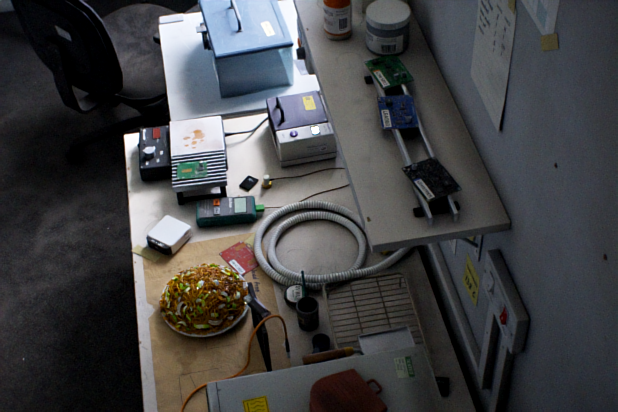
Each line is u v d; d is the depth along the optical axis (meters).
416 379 1.515
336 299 1.957
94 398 2.741
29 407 2.730
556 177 1.218
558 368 1.327
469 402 1.769
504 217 1.440
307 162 2.254
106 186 3.365
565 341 1.281
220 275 1.947
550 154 1.226
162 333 1.917
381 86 1.637
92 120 3.627
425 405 1.481
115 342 2.879
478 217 1.443
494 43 1.375
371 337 1.838
